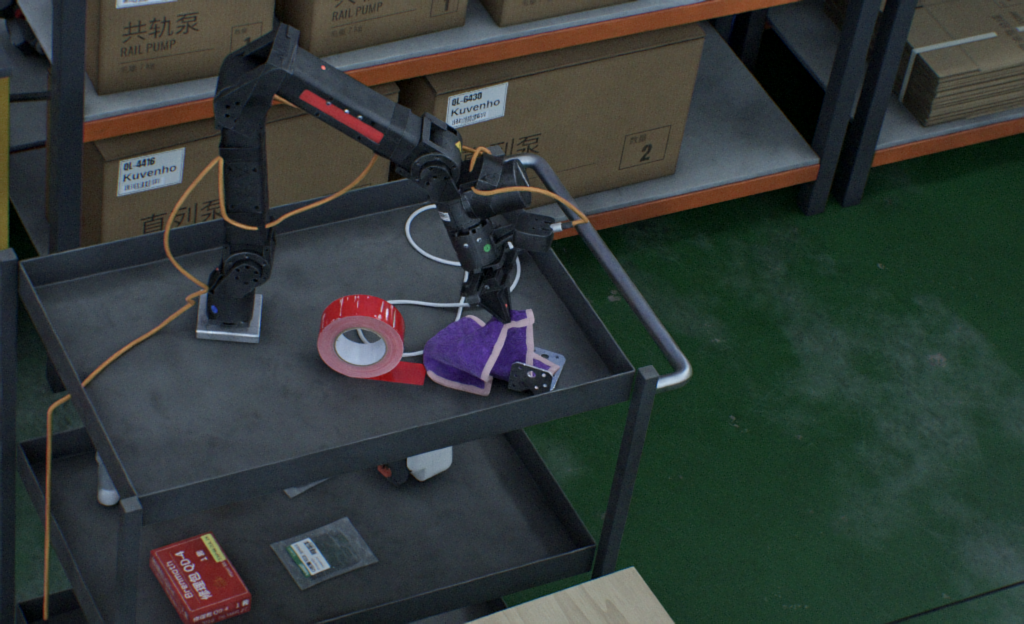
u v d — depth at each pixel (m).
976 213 5.173
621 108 4.731
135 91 4.202
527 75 4.569
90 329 3.507
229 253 3.437
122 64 4.158
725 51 5.208
